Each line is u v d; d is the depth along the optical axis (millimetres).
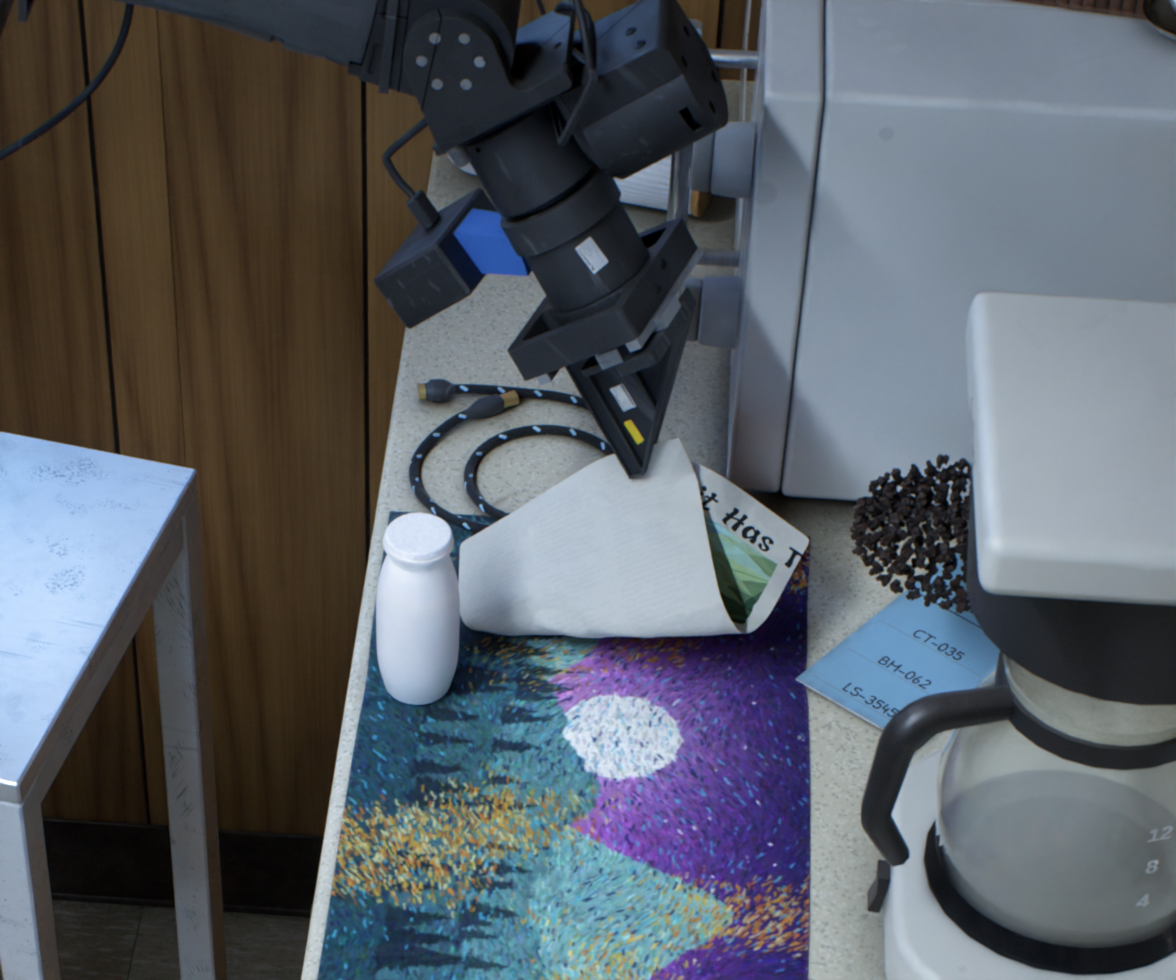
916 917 1469
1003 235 1604
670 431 1803
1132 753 1366
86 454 1841
